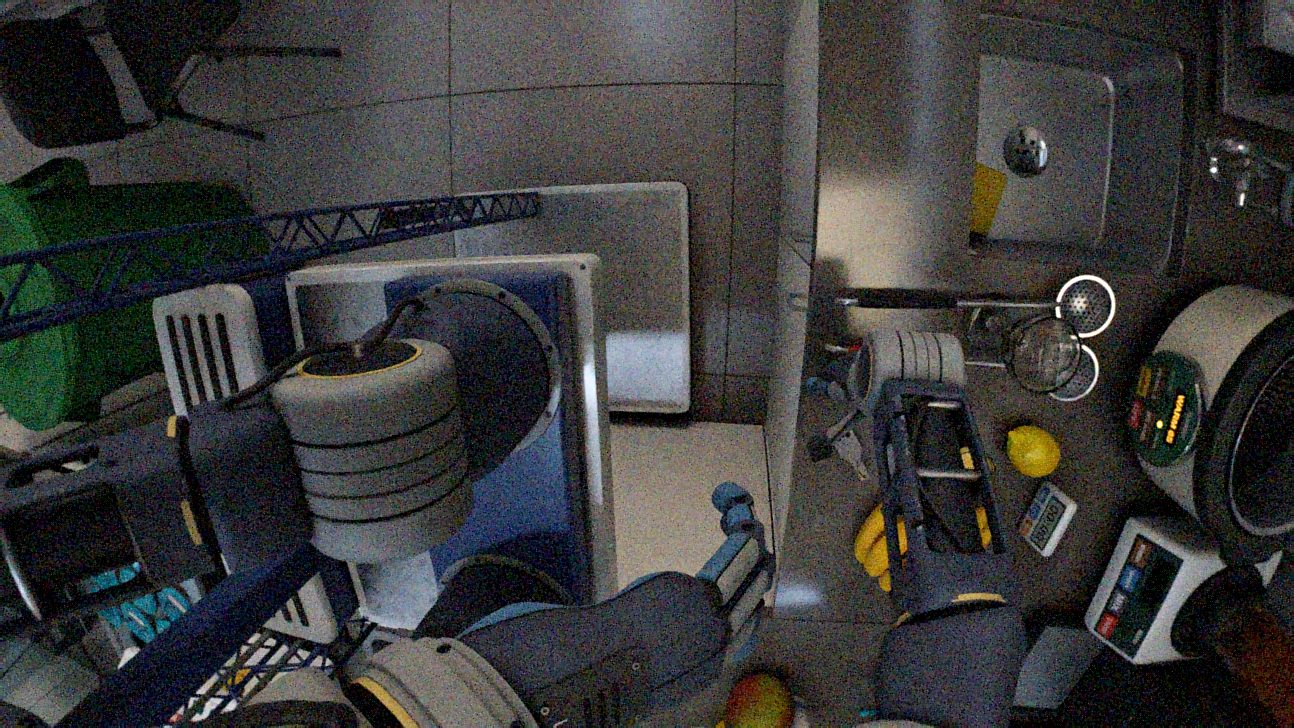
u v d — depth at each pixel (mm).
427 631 483
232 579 381
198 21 1142
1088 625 671
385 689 130
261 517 279
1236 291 496
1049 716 796
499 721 131
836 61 594
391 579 638
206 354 521
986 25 601
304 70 1618
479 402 410
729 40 1402
